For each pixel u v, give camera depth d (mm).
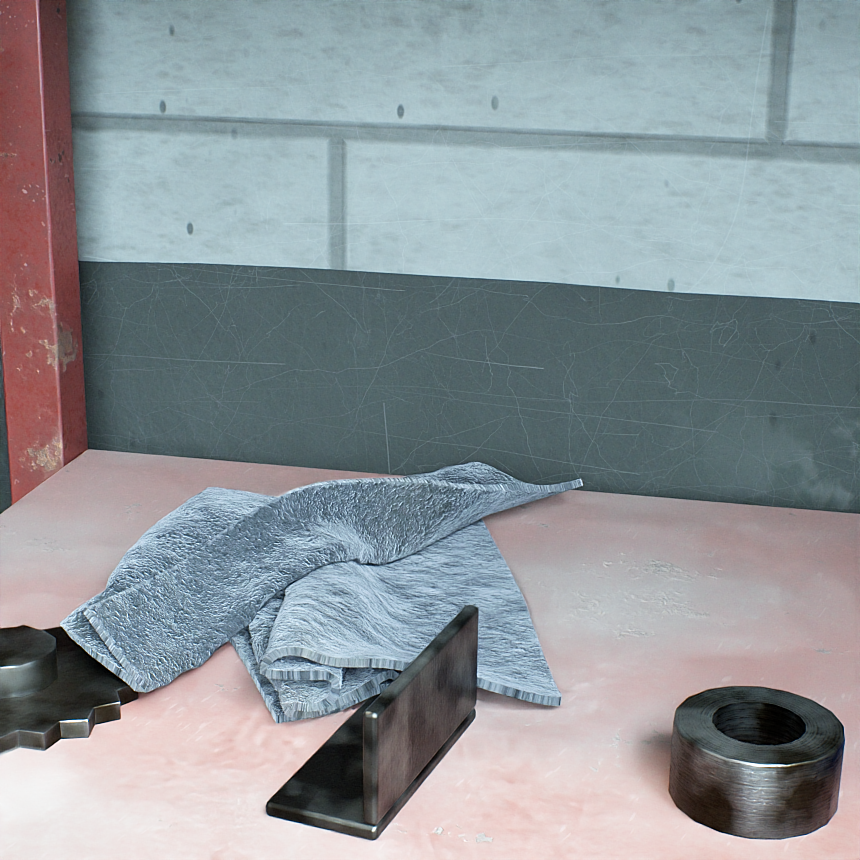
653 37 877
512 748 620
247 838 556
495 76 901
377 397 973
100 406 1014
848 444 920
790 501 937
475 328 947
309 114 930
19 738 613
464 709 626
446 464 976
